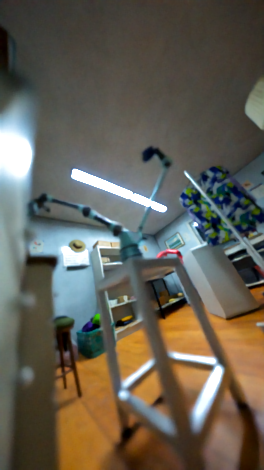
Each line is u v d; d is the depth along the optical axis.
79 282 2.141
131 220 3.340
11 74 0.126
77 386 0.720
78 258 2.367
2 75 0.124
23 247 0.320
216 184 1.040
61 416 0.580
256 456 0.271
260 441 0.294
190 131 1.682
